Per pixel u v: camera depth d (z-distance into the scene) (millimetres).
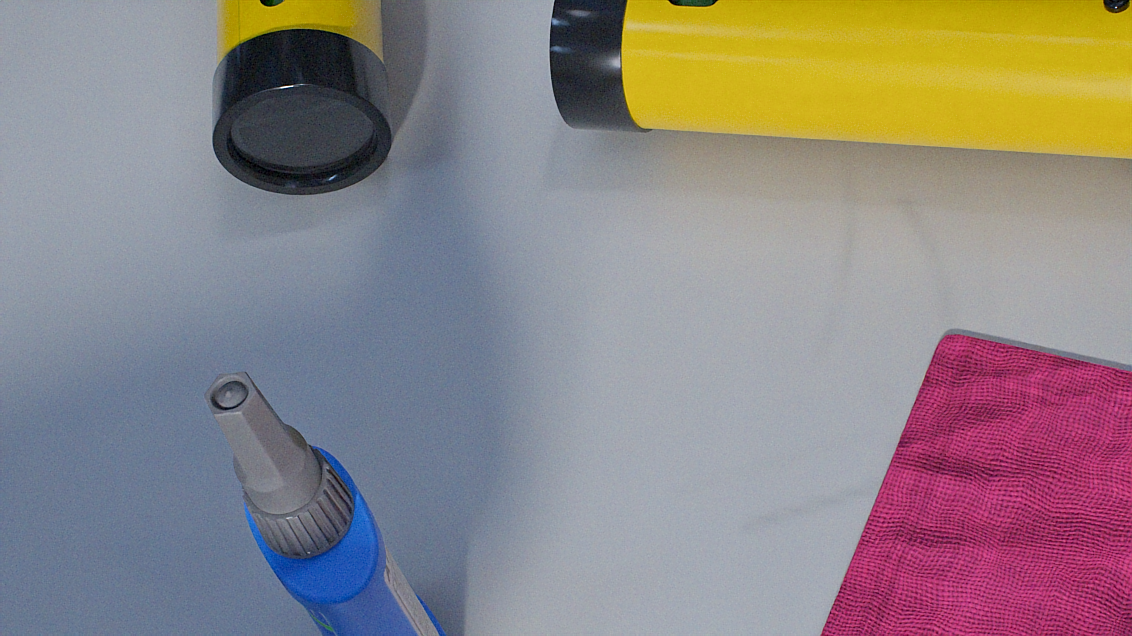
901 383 699
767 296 720
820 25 708
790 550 684
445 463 717
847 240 722
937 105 702
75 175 789
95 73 805
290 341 746
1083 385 686
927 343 703
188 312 758
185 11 809
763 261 725
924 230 719
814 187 732
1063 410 684
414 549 707
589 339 725
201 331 754
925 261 714
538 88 768
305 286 753
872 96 706
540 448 713
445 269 746
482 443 718
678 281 728
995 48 694
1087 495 672
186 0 811
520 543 701
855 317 711
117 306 764
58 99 804
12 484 744
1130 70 684
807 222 728
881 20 704
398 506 714
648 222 739
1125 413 680
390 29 789
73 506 736
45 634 719
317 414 733
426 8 790
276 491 618
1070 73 689
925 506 680
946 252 714
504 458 714
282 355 744
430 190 759
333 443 728
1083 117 692
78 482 739
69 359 759
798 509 689
